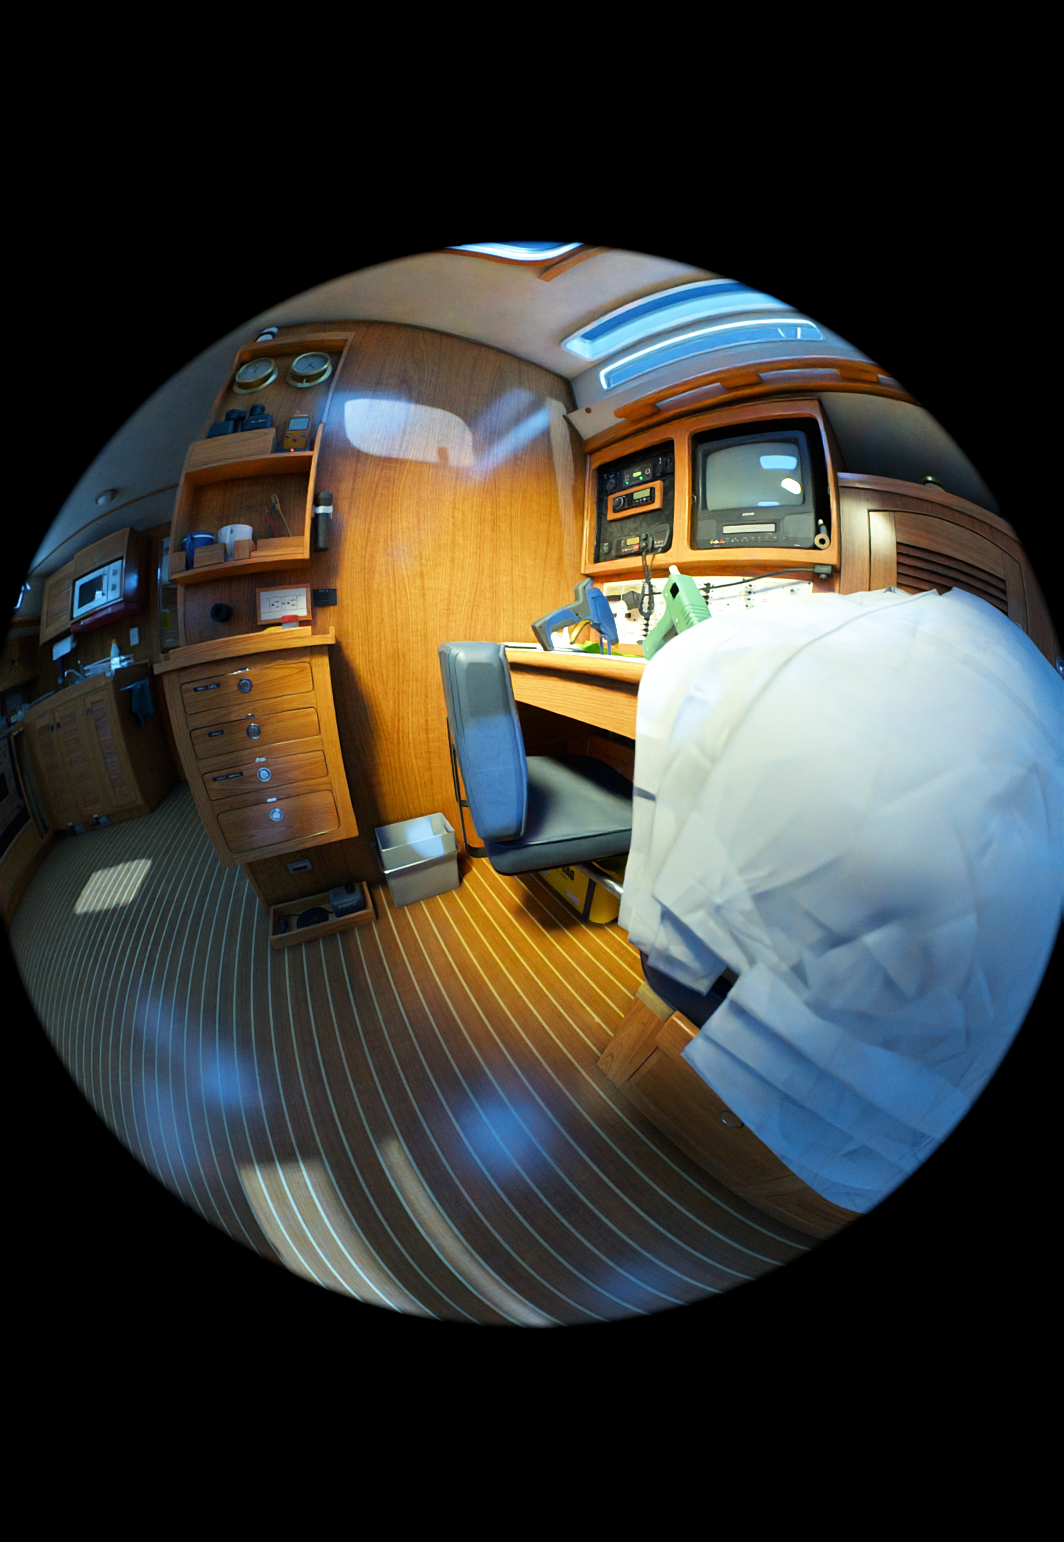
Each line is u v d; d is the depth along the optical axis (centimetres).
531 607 98.4
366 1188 25.6
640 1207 25.2
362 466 53.9
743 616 24.6
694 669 22.3
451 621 86.3
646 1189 28.8
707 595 74.4
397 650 81.3
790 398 26.5
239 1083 35.9
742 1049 17.3
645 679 24.8
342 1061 49.9
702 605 37.9
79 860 67.6
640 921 30.7
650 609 84.5
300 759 62.5
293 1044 49.9
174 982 50.1
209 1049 39.4
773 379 24.3
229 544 39.5
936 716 8.5
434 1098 46.7
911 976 7.9
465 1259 14.9
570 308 25.8
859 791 11.1
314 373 27.4
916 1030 6.7
